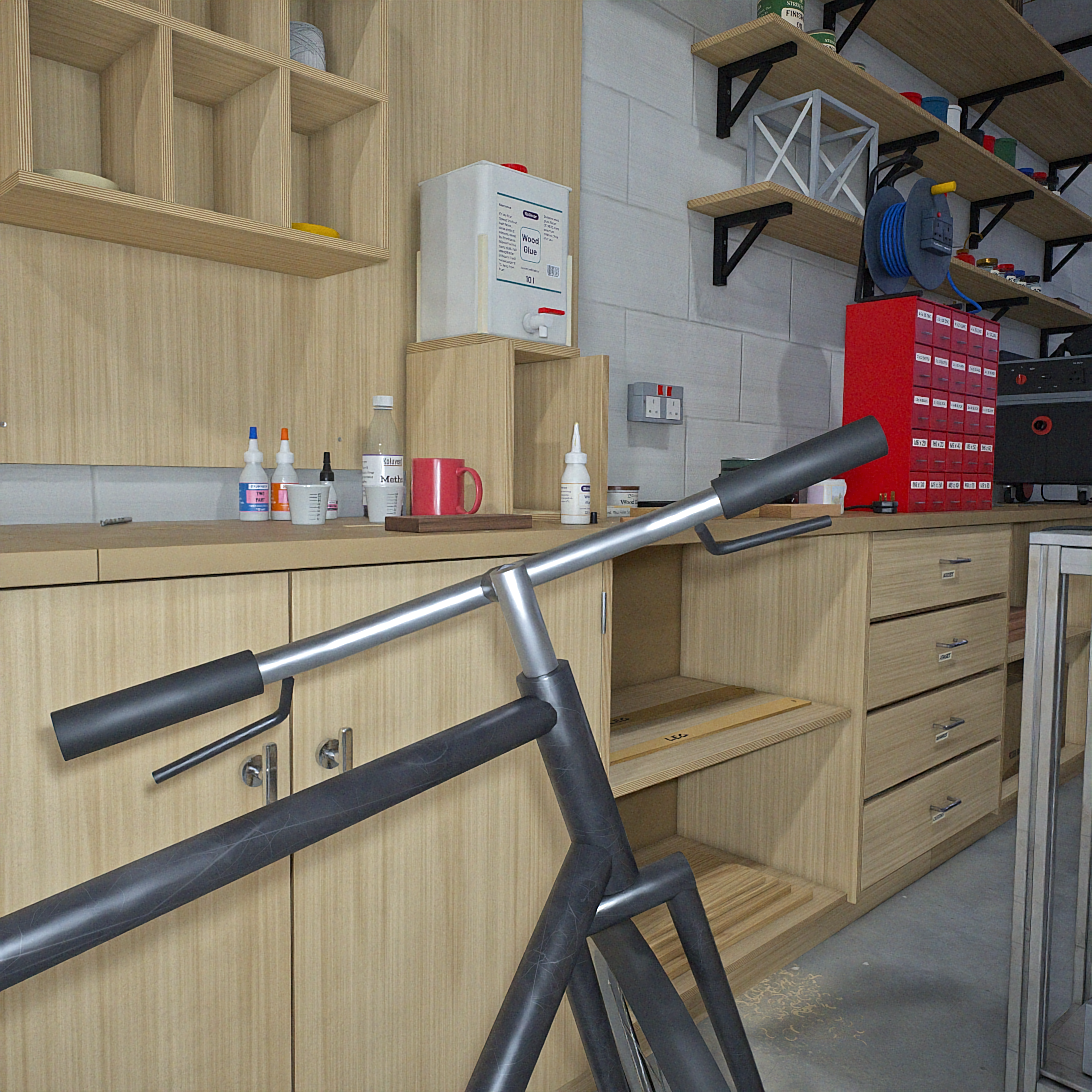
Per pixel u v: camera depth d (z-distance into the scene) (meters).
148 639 0.908
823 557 1.992
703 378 2.290
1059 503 3.475
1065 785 3.056
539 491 1.739
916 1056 1.603
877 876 2.035
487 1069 0.529
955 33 2.730
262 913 1.010
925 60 2.905
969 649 2.318
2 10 1.054
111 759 0.890
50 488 1.281
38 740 0.845
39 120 1.230
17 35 1.031
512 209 1.552
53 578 0.833
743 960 1.718
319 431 1.542
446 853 1.185
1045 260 3.838
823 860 2.021
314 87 1.310
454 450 1.561
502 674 1.234
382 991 1.127
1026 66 2.942
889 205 2.285
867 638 1.942
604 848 0.595
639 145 2.078
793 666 2.054
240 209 1.339
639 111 2.072
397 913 1.136
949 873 2.355
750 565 2.121
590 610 1.346
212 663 0.604
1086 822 1.496
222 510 1.453
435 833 1.170
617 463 2.088
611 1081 0.632
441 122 1.679
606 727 1.385
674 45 2.142
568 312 1.660
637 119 2.069
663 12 2.109
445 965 1.194
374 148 1.372
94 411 1.297
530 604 0.576
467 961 1.220
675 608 2.250
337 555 1.033
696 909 0.625
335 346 1.554
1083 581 3.117
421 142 1.651
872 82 2.339
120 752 0.896
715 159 2.273
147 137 1.174
